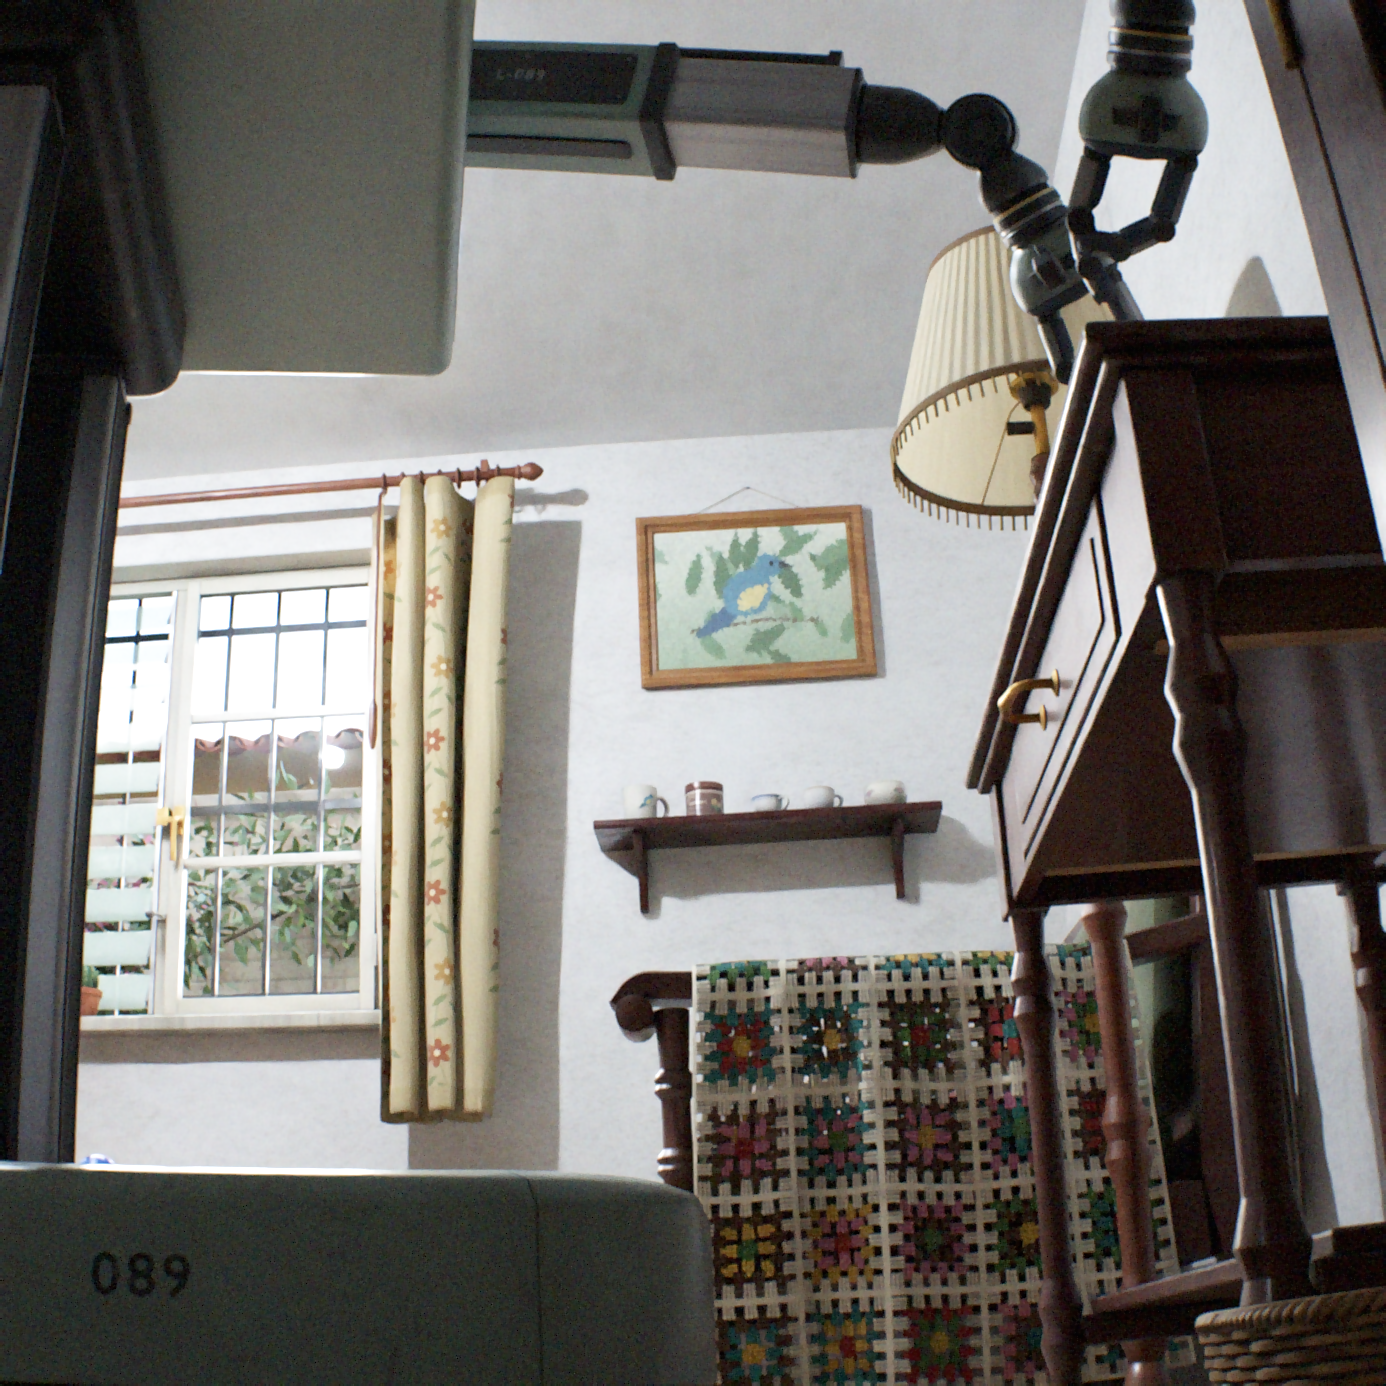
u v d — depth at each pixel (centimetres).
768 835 379.0
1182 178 117.9
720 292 366.2
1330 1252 87.5
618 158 147.7
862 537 407.4
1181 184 118.1
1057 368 144.4
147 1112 368.1
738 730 394.4
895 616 402.7
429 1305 78.4
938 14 289.9
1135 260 271.7
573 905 381.3
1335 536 102.0
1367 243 56.1
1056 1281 158.1
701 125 143.0
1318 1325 61.0
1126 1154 181.3
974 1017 207.4
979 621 401.3
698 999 208.7
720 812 375.1
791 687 397.5
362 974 383.4
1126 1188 180.9
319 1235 78.9
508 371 390.8
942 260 219.1
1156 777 138.2
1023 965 169.4
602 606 407.1
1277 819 150.7
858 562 405.3
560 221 340.9
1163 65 114.2
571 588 409.2
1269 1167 88.3
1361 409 58.6
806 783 389.0
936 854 381.6
